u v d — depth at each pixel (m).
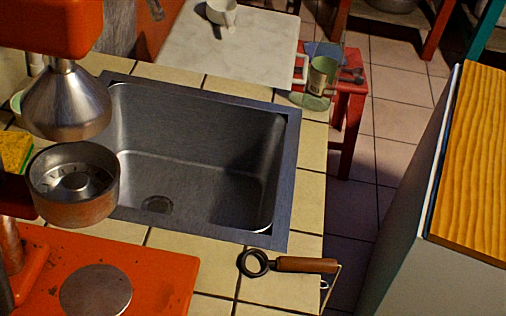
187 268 0.766
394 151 2.509
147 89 1.103
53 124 0.476
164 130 1.161
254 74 1.420
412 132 2.637
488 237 1.092
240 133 1.142
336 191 2.260
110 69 1.128
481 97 1.477
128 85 1.102
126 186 1.127
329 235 2.077
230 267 0.807
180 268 0.765
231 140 1.156
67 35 0.424
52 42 0.430
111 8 1.562
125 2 1.687
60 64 0.467
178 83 1.127
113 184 0.561
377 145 2.524
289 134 1.053
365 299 1.624
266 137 1.138
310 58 2.124
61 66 0.469
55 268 0.736
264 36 1.571
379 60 3.095
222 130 1.143
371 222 2.159
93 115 0.489
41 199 0.539
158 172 1.170
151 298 0.723
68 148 0.601
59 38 0.427
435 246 1.095
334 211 2.174
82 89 0.482
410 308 1.235
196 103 1.109
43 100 0.475
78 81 0.480
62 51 0.434
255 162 1.184
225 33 1.552
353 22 3.391
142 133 1.174
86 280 0.728
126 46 1.797
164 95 1.107
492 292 1.112
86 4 0.420
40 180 0.591
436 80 3.024
